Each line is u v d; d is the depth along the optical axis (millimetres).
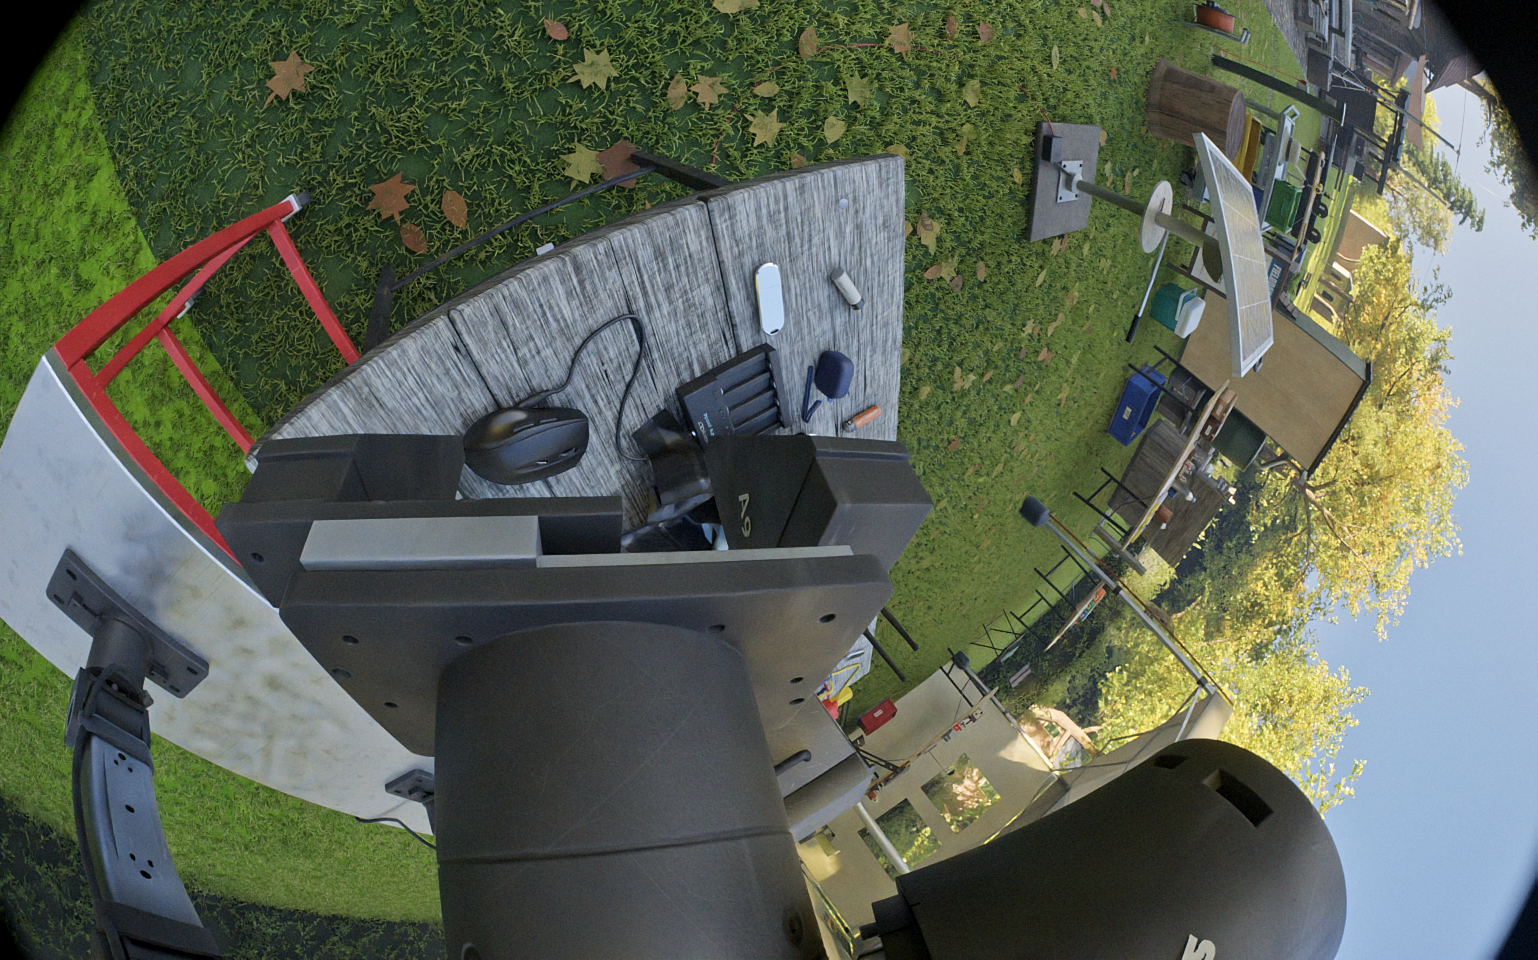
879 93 957
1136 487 5143
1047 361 2269
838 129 975
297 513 58
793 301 425
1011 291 1753
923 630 4143
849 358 471
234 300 531
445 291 805
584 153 772
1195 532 4471
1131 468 5103
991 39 898
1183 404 2703
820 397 528
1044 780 4738
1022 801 4654
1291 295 10378
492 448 325
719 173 960
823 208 371
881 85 940
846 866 4601
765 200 343
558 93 669
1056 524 4550
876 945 3961
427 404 309
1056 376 2456
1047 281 1839
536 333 325
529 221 813
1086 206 1561
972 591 4250
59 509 92
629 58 678
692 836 54
